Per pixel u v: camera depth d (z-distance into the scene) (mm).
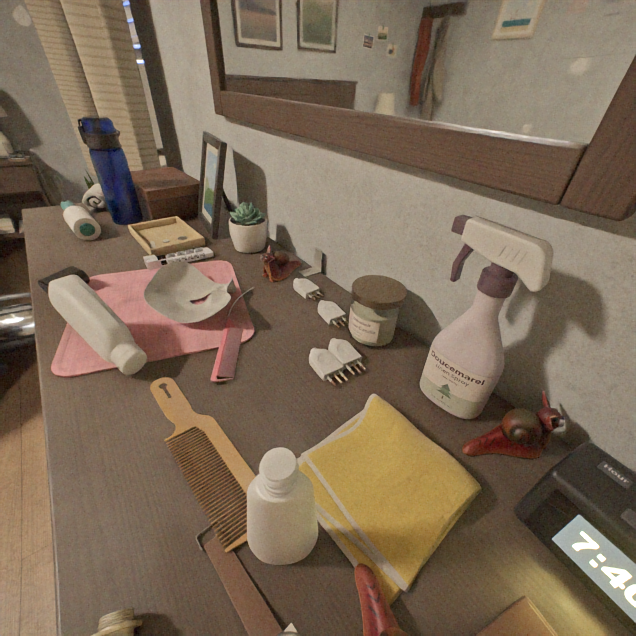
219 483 322
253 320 543
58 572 265
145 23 1047
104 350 411
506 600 263
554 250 339
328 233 640
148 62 1147
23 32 2184
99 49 990
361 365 459
